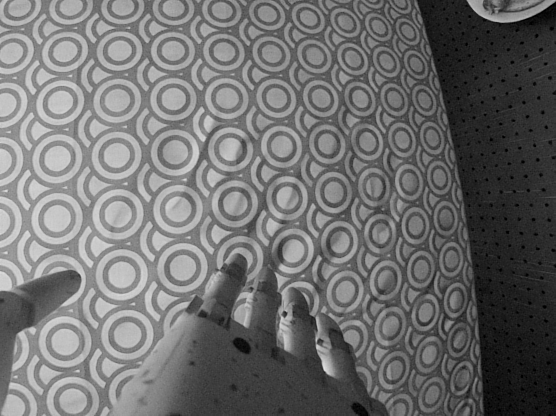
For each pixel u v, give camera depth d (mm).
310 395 63
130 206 366
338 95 499
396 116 529
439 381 445
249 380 56
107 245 348
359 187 474
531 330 396
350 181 471
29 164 337
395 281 459
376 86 529
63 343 305
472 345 481
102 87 385
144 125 393
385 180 492
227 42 457
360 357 414
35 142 344
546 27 368
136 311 341
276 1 503
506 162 450
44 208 332
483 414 459
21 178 330
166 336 66
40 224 327
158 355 55
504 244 453
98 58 391
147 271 356
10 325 58
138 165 380
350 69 519
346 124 491
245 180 420
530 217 409
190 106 418
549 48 368
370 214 470
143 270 354
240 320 376
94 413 296
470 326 488
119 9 415
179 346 58
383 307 443
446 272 494
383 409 79
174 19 438
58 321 309
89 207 350
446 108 573
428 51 597
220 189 407
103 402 302
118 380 314
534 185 403
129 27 414
